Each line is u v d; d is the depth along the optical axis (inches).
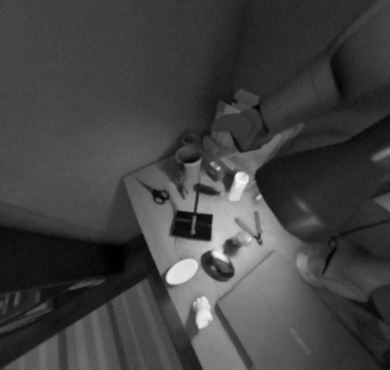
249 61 14.36
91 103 11.36
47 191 14.99
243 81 16.41
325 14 8.05
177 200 17.44
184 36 11.20
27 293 20.17
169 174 20.04
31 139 10.63
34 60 7.69
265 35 11.69
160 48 11.01
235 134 8.43
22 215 15.20
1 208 13.11
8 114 8.74
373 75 3.44
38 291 20.90
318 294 11.15
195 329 10.08
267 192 4.91
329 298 10.92
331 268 9.10
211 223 14.79
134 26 9.09
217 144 20.29
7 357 25.07
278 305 10.07
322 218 3.79
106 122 13.38
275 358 8.25
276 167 4.91
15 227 15.77
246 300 10.38
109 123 13.63
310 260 11.76
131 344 27.25
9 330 22.67
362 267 7.64
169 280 11.23
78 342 27.08
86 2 7.14
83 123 12.19
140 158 20.00
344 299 10.80
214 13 10.91
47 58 7.95
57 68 8.56
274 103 5.99
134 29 9.21
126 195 24.71
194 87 15.80
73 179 15.96
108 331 28.47
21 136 10.07
